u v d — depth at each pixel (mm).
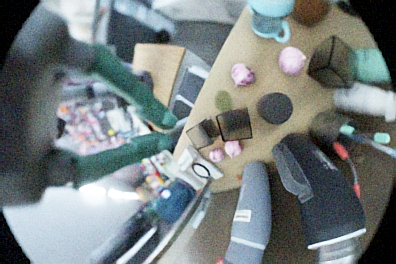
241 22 79
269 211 98
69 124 760
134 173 5634
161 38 756
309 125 99
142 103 52
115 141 2583
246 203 136
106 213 1001
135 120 1213
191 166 455
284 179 79
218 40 601
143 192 6722
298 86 89
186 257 144
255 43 98
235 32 104
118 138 2664
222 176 375
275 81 121
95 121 1505
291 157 102
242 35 101
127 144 57
